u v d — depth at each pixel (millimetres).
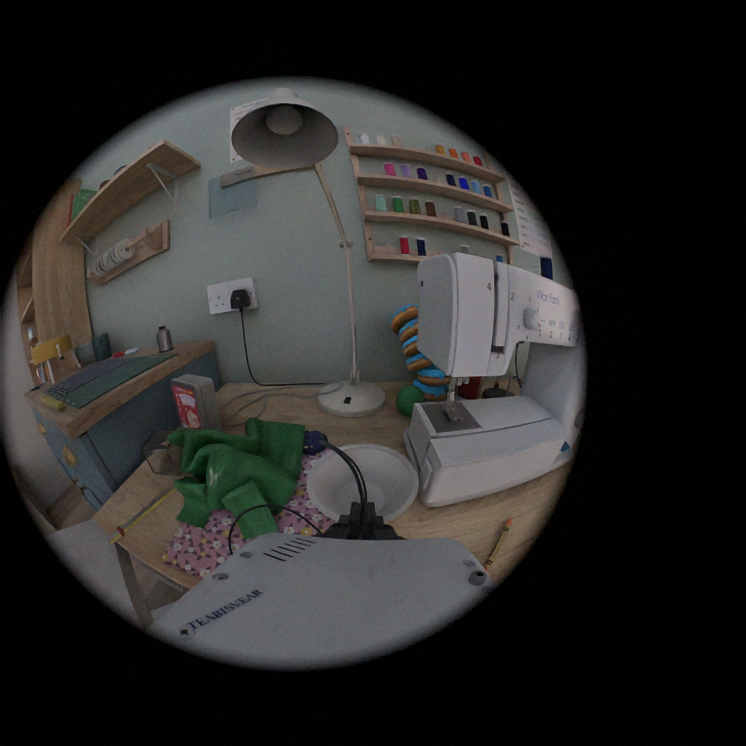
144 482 274
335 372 610
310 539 77
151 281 621
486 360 155
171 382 378
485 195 269
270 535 80
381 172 365
